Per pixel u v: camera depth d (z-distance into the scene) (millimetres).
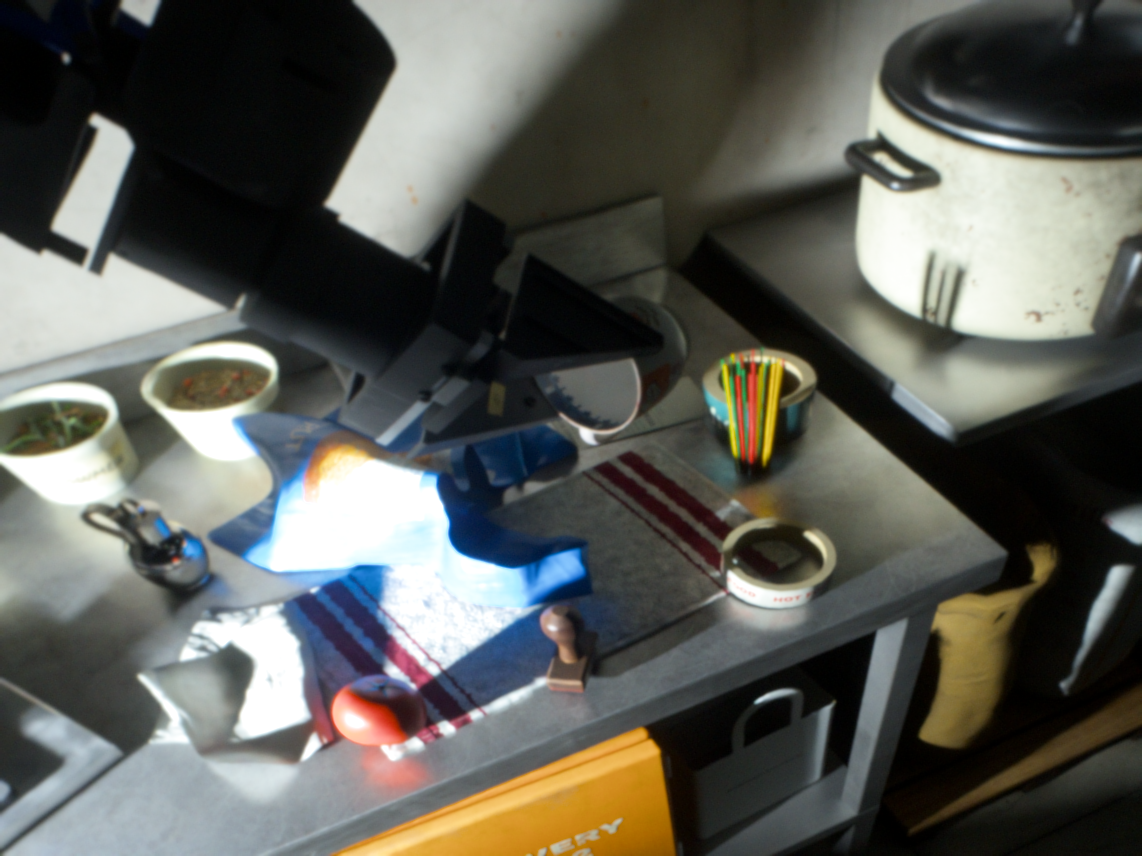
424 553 847
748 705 1371
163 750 773
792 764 1294
